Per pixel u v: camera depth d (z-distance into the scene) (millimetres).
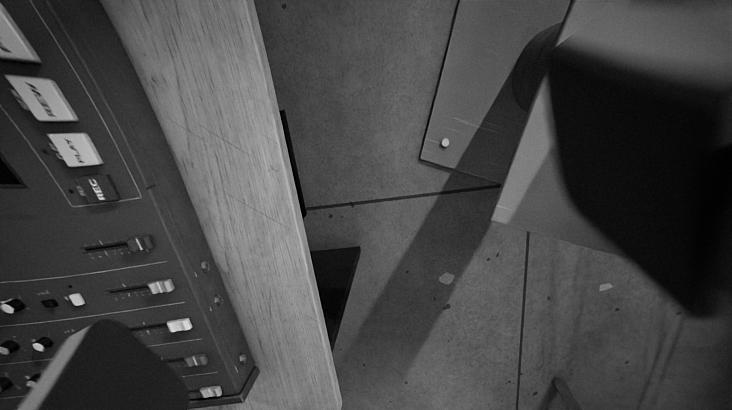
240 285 579
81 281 499
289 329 611
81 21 407
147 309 514
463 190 1198
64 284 502
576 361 1474
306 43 1044
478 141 1121
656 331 1402
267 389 670
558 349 1452
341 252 1265
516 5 992
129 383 81
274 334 617
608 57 52
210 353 543
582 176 66
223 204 524
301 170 1188
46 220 465
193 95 467
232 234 543
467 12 997
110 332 82
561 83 61
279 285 576
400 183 1195
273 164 498
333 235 1279
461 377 1528
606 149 56
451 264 1310
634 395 1539
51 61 398
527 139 462
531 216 504
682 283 51
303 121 1126
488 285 1341
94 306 515
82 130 419
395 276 1337
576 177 69
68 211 458
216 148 492
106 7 444
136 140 434
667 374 1487
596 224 69
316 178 1198
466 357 1483
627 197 55
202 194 519
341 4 1010
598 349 1446
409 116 1110
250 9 439
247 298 589
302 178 1199
